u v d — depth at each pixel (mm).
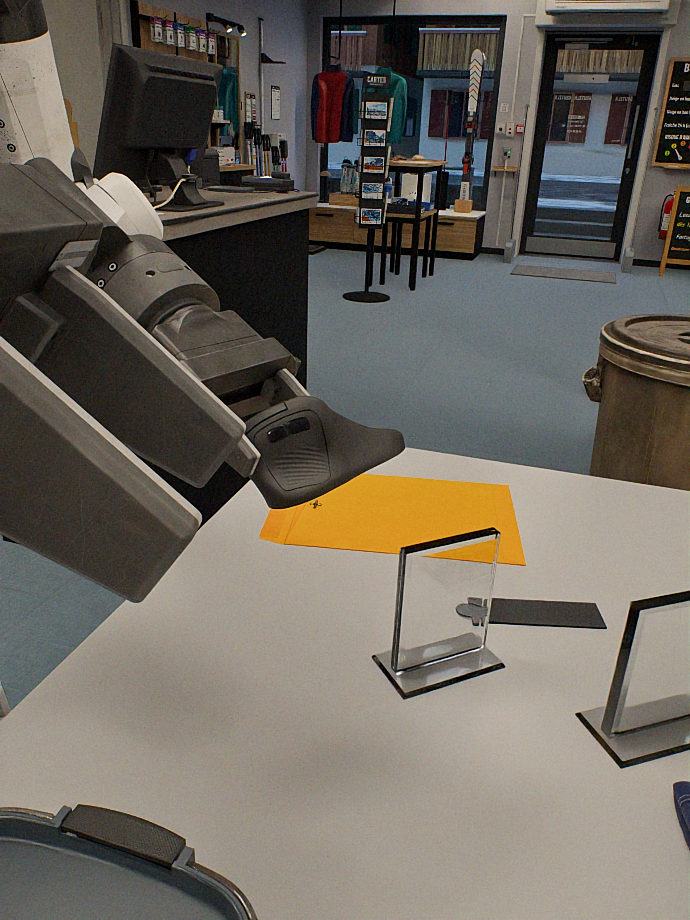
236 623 783
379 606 820
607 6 6707
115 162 1871
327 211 8050
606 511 1051
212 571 873
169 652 736
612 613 824
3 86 708
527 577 885
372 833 554
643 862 539
